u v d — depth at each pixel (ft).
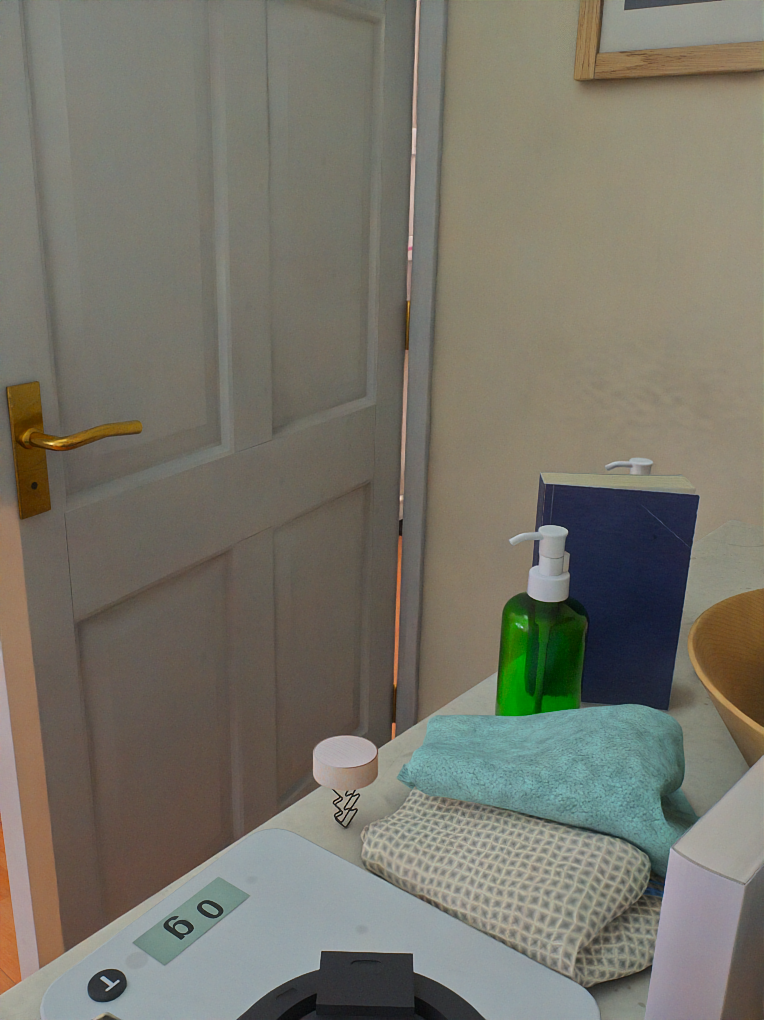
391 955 0.829
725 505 4.671
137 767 4.272
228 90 3.957
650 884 1.725
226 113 3.972
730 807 1.015
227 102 3.965
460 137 5.161
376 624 6.083
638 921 1.607
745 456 4.549
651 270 4.637
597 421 5.021
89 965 1.490
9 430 3.302
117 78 3.448
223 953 1.521
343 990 0.792
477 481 5.632
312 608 5.366
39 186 3.271
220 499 4.421
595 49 4.491
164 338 3.912
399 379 5.742
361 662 6.076
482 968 1.505
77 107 3.317
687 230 4.477
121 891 4.345
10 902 5.766
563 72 4.693
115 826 4.225
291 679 5.308
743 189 4.271
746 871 0.919
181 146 3.794
